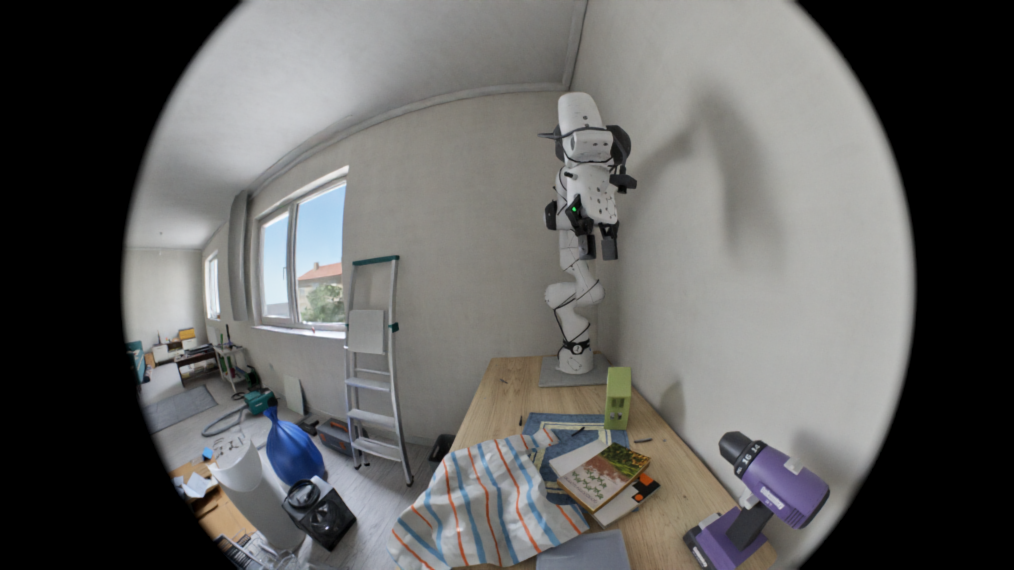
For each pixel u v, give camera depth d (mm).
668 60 278
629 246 779
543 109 1203
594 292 871
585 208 358
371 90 924
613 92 618
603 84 673
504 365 1066
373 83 868
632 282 778
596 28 506
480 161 1238
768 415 168
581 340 889
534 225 1244
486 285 1271
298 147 1127
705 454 297
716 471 242
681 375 461
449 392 1313
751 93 131
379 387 1033
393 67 796
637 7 236
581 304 895
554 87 1147
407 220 1274
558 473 369
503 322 1277
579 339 888
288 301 1465
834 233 73
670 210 488
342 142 1270
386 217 1279
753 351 237
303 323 1487
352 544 361
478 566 153
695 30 146
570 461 392
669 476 286
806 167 94
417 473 1035
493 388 827
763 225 208
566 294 887
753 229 233
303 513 288
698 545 94
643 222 648
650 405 606
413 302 1295
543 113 1205
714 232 338
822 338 96
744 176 225
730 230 291
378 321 1131
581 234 354
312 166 1292
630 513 230
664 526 173
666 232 524
